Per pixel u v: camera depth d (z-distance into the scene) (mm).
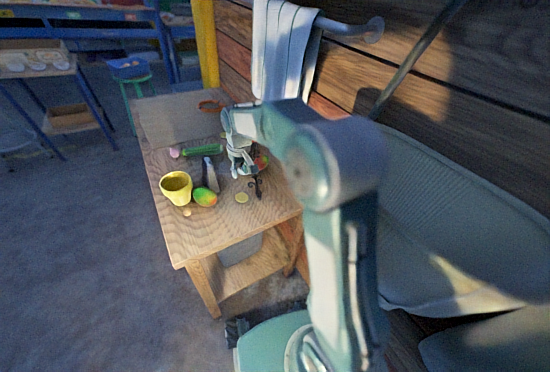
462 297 285
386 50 480
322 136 200
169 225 700
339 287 255
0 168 1925
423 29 412
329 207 221
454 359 404
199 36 1339
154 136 1029
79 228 1583
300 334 491
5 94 1583
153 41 3959
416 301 367
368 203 235
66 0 2381
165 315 1247
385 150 217
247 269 1218
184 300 1310
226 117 501
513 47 329
